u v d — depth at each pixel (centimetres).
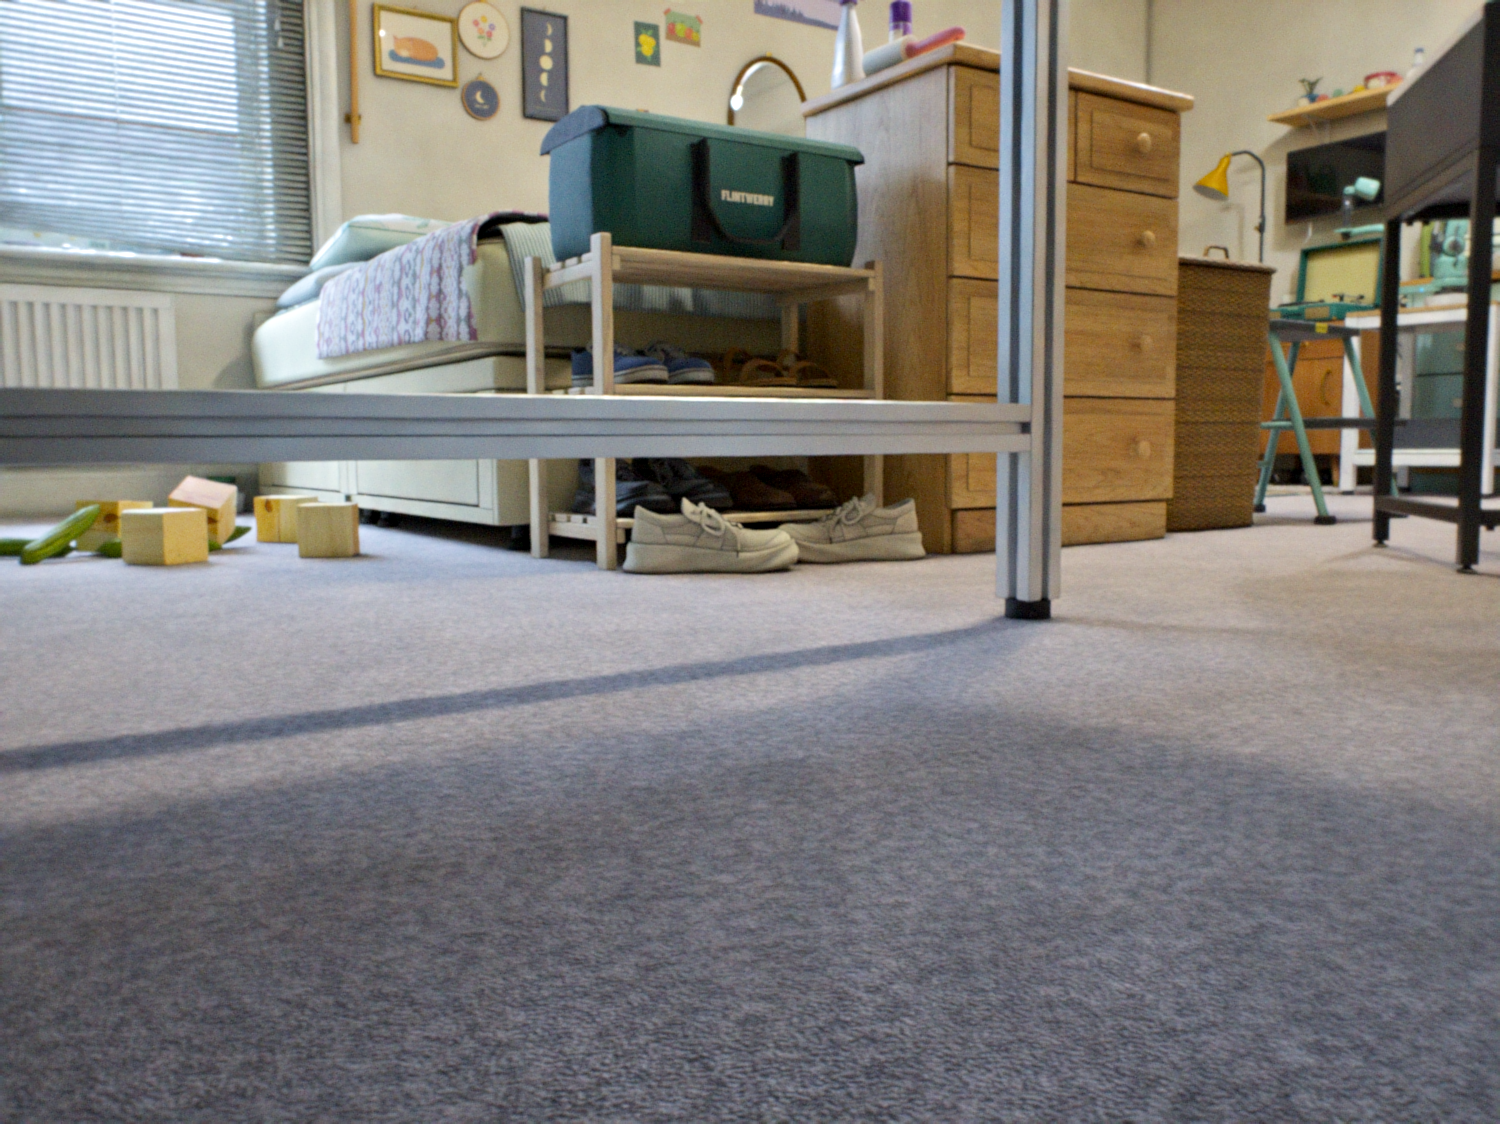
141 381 343.8
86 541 212.8
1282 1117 33.4
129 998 41.2
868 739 76.4
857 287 206.1
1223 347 247.9
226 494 222.2
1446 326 411.6
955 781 66.8
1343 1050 37.0
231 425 82.3
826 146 199.8
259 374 353.1
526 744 75.8
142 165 353.1
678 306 222.3
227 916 48.3
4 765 71.8
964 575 170.7
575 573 177.6
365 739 77.5
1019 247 126.0
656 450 99.8
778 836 57.6
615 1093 34.9
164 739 77.9
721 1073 35.9
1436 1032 38.1
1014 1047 37.3
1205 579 163.3
